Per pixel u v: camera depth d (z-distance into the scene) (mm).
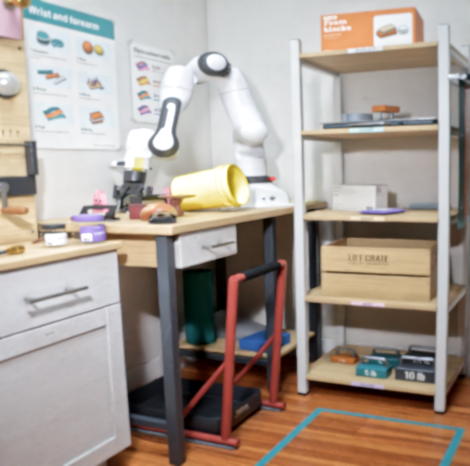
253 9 2657
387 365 2256
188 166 2679
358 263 2212
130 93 2314
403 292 2164
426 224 2488
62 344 1518
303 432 1995
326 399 2277
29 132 1715
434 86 2394
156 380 2301
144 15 2362
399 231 2539
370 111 2514
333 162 2612
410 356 2234
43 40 1918
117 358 1694
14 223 1684
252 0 2653
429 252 2108
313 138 2289
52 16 1944
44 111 1940
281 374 2566
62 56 1992
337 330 2669
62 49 1990
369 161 2547
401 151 2486
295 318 2795
